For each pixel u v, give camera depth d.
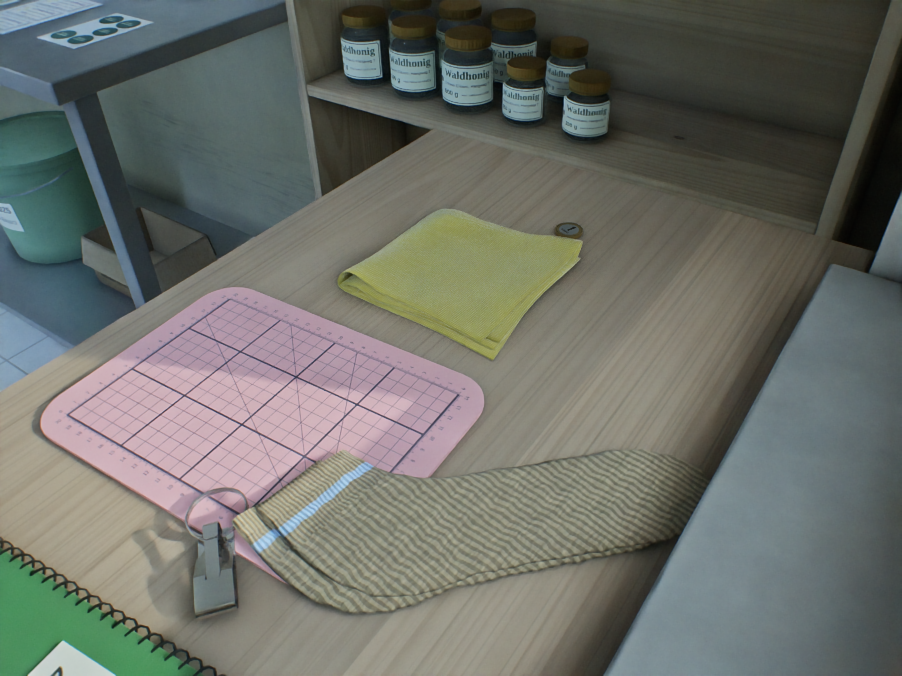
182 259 1.732
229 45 1.701
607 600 0.366
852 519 0.355
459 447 0.445
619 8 1.133
